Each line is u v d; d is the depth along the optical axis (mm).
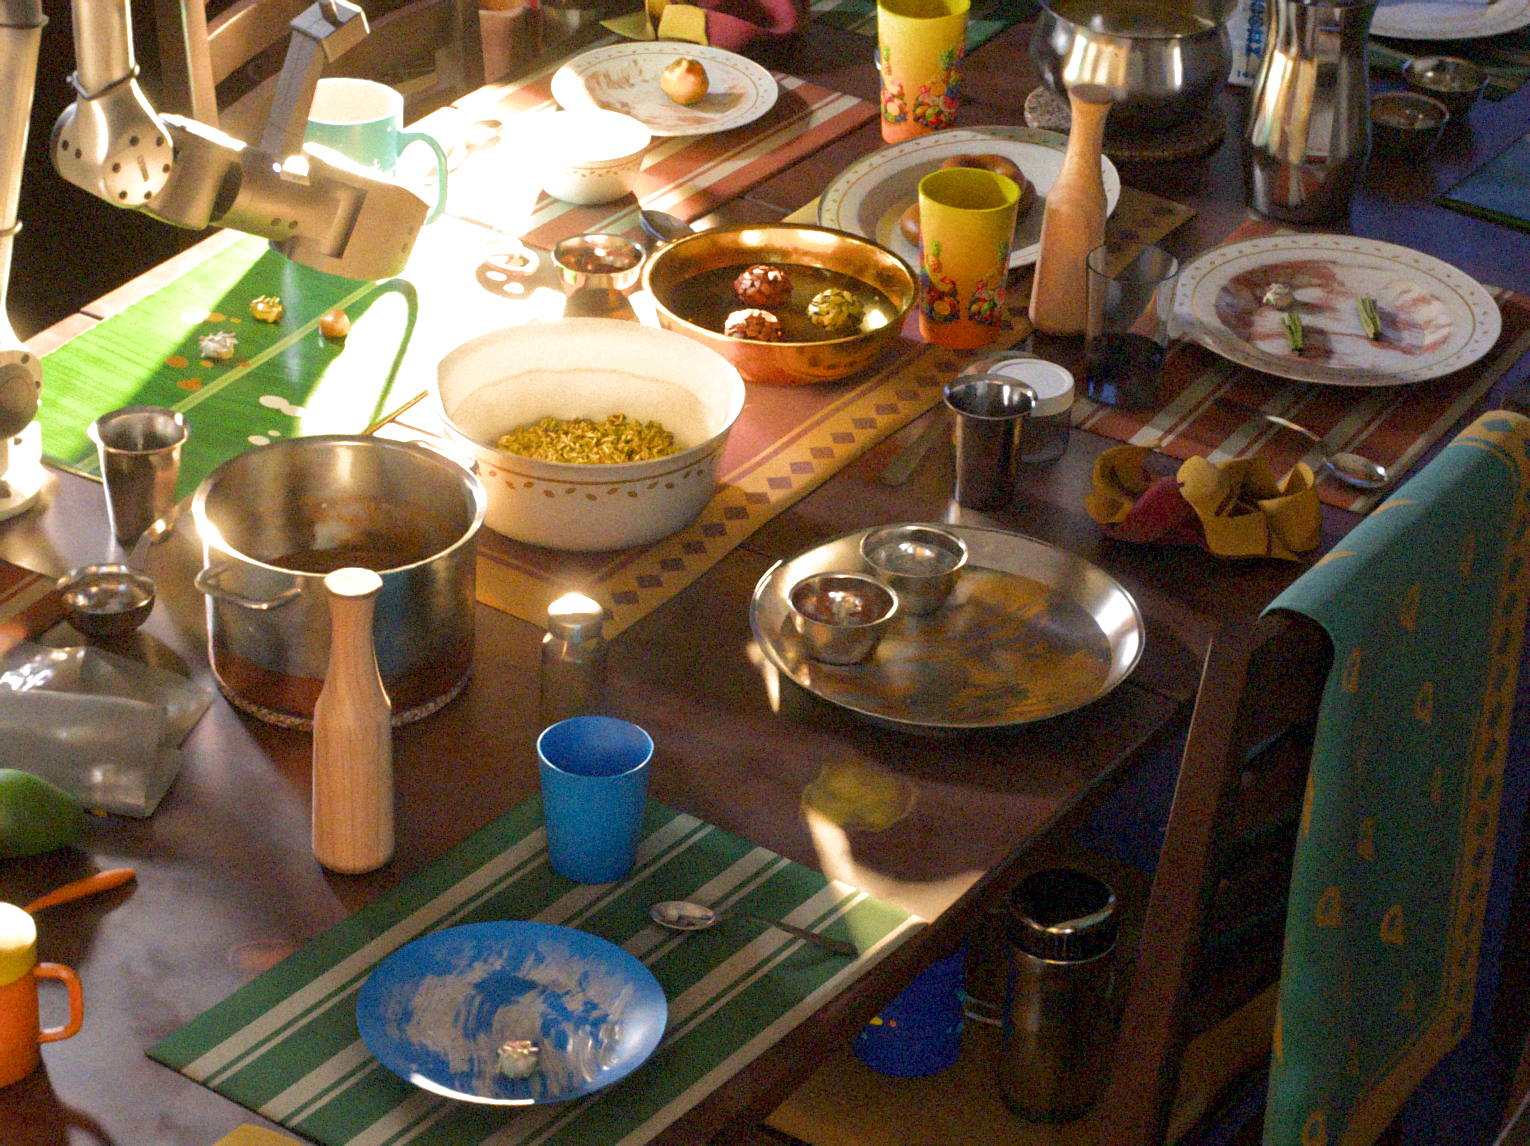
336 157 3431
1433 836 3044
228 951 2780
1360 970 3026
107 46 3180
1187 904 2846
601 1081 2652
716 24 3989
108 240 5358
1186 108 3850
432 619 2987
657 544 3244
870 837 2922
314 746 2826
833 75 3996
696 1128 2642
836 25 4092
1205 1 3925
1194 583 3229
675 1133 2637
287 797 2934
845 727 3038
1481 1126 3933
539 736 3012
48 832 2839
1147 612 3190
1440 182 3850
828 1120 3140
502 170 3789
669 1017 2735
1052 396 3341
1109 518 3260
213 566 2961
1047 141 3824
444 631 3003
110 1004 2726
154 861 2863
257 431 3369
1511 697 3106
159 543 3216
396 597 2958
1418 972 3119
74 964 2761
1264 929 2997
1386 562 2837
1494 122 3966
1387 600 2828
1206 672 2764
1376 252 3669
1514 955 4031
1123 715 3067
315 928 2805
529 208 3726
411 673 2996
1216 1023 2970
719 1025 2730
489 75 4599
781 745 3015
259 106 3898
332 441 3097
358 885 2849
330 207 3386
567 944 2770
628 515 3188
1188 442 3414
